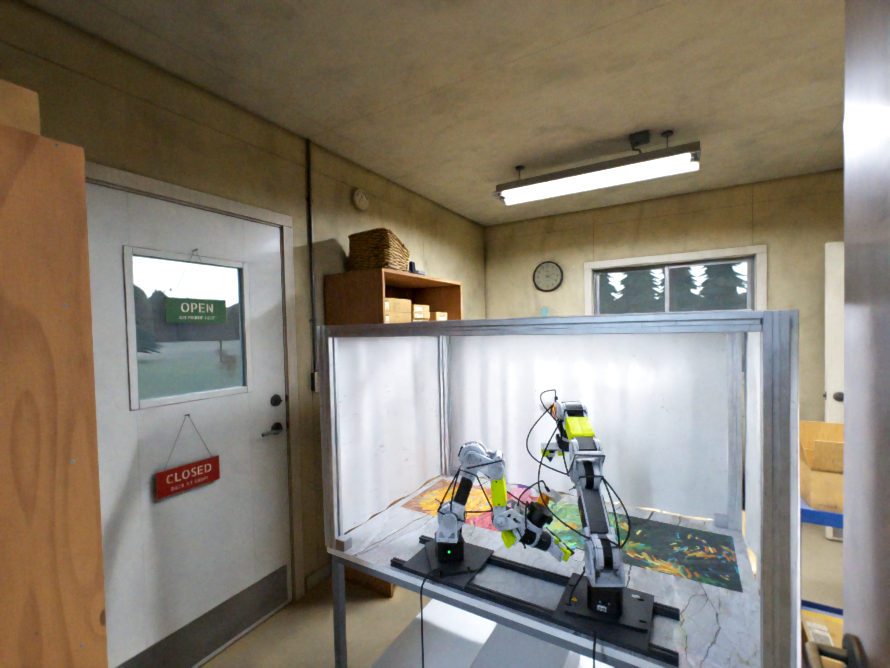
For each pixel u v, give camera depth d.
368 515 1.549
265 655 1.874
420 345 1.863
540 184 2.697
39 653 0.736
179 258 1.746
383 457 1.625
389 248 2.353
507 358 1.858
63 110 1.423
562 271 4.016
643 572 1.175
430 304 3.121
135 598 1.601
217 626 1.880
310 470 2.353
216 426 1.883
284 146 2.213
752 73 1.814
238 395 1.977
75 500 0.781
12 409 0.708
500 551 1.303
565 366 1.728
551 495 1.182
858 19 0.578
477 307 4.279
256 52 1.604
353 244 2.503
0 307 0.697
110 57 1.541
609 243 3.797
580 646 0.947
